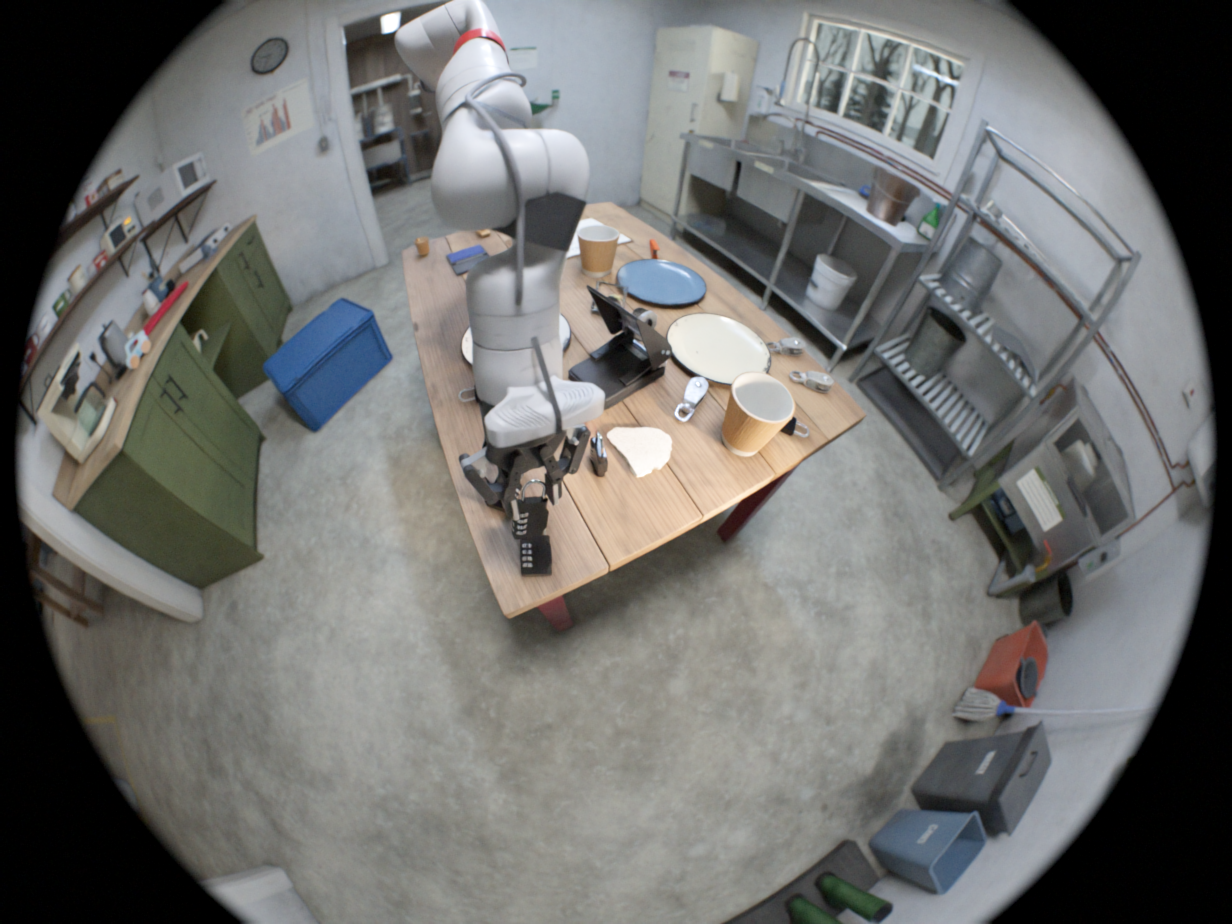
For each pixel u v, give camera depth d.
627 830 0.736
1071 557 0.697
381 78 2.500
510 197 0.178
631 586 1.204
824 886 0.468
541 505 0.429
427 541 1.229
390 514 1.270
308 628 0.973
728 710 0.977
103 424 0.320
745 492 0.559
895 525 1.369
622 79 1.907
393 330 1.863
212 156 0.747
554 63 1.618
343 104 1.156
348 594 1.077
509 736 0.897
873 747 0.848
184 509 0.661
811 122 1.528
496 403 0.281
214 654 0.776
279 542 1.131
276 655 0.878
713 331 0.763
